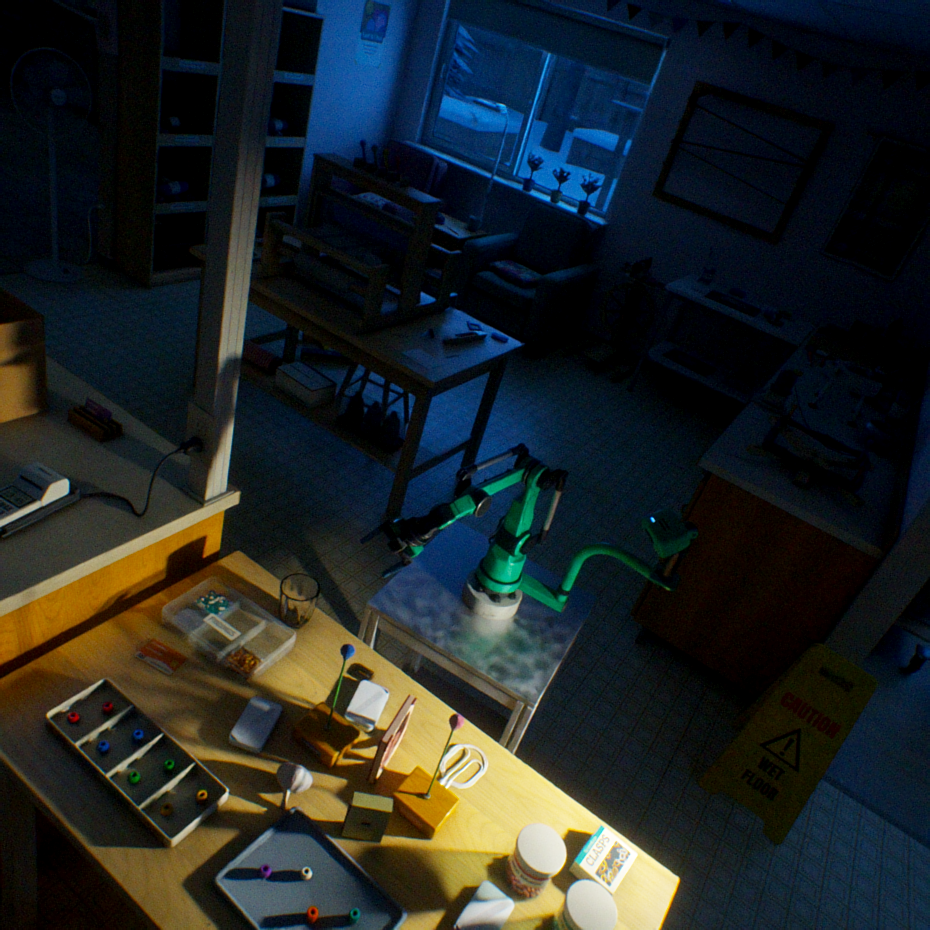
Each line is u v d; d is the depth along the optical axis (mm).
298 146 4907
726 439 2736
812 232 4731
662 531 1476
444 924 1165
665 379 5528
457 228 5387
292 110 4903
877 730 2917
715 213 4986
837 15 3449
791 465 2696
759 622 2645
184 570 1666
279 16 1157
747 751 2370
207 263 1355
